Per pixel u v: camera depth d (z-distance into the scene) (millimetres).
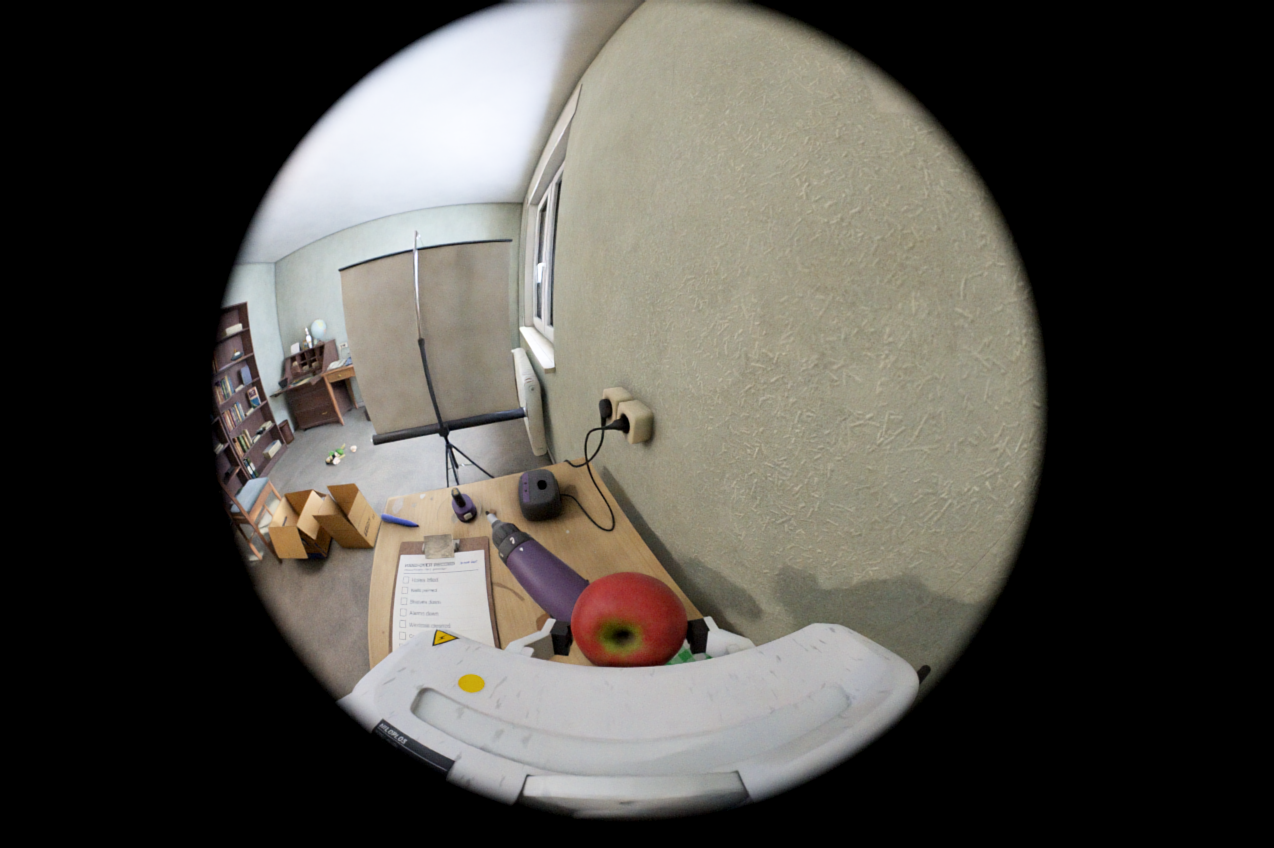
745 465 259
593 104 364
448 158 801
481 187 1472
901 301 86
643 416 411
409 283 660
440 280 743
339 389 1518
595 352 612
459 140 648
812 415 179
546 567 182
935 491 68
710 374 290
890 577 87
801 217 136
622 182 359
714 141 168
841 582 136
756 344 223
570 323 775
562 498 515
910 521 85
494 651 51
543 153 1048
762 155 133
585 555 389
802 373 183
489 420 1138
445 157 772
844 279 125
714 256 240
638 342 425
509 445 1824
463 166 993
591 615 85
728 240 216
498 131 704
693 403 327
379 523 813
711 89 116
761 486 240
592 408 702
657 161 262
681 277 298
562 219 733
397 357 755
